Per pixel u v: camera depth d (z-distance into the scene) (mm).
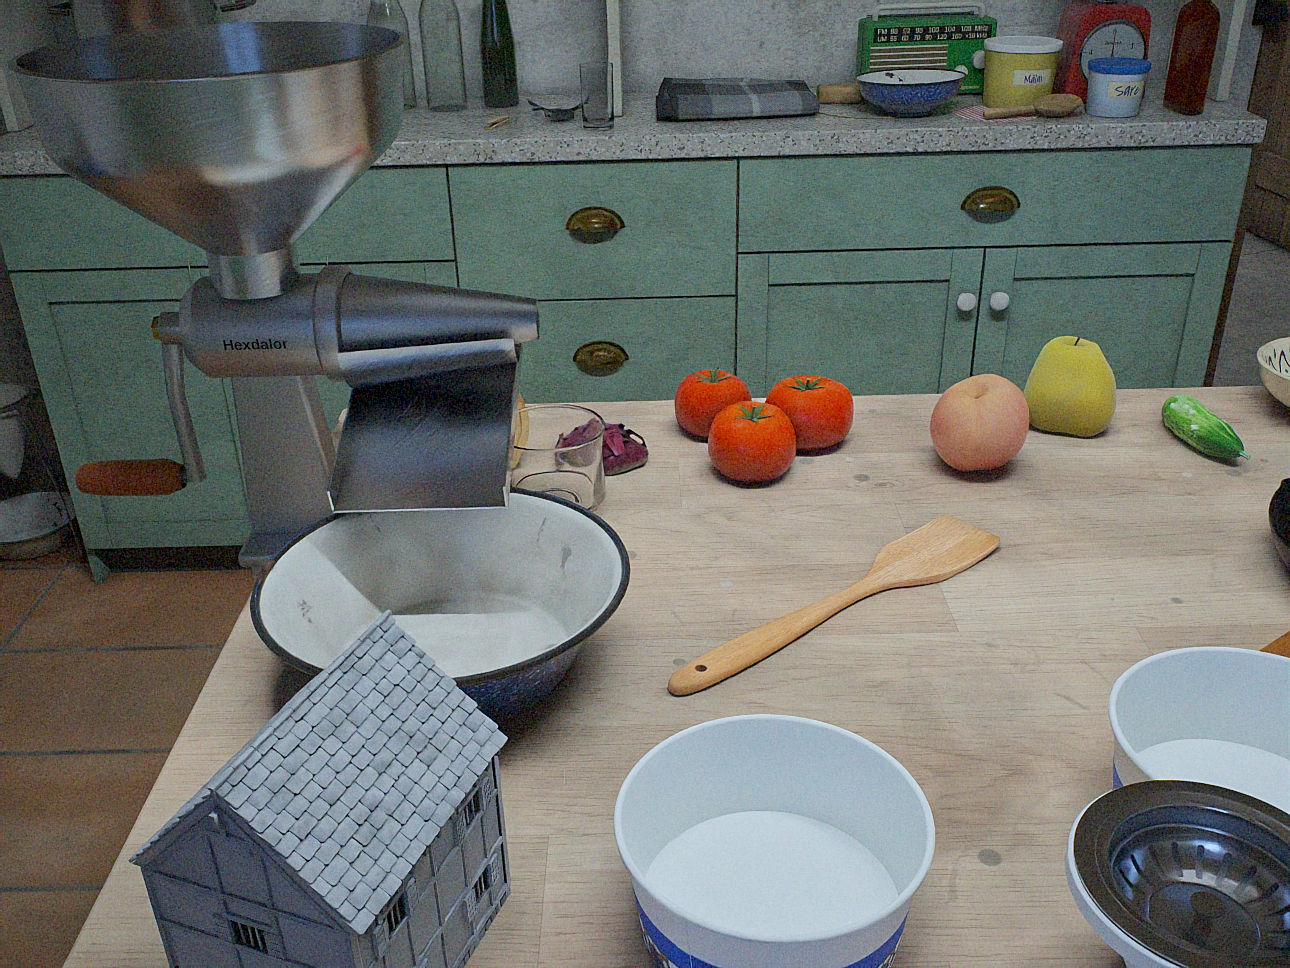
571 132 2092
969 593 858
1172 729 698
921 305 2223
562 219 2134
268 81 688
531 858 644
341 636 813
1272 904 529
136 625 2366
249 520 2420
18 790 1957
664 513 969
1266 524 932
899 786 602
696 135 2058
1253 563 884
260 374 857
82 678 2218
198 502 2404
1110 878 513
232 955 515
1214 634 808
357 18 2343
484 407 873
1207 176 2108
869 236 2153
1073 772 693
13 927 1708
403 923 516
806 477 1018
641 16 2344
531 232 2145
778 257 2170
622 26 2353
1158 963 477
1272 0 2330
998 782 687
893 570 872
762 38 2364
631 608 851
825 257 2171
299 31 876
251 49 883
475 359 847
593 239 2152
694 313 2219
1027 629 818
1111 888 508
